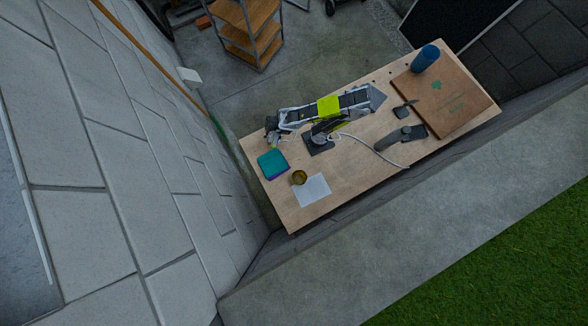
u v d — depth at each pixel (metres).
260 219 1.594
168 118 0.890
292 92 2.013
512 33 1.477
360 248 0.542
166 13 2.142
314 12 2.214
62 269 0.264
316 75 2.053
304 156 0.994
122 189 0.431
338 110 0.613
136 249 0.385
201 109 1.414
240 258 0.826
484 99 1.038
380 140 0.926
